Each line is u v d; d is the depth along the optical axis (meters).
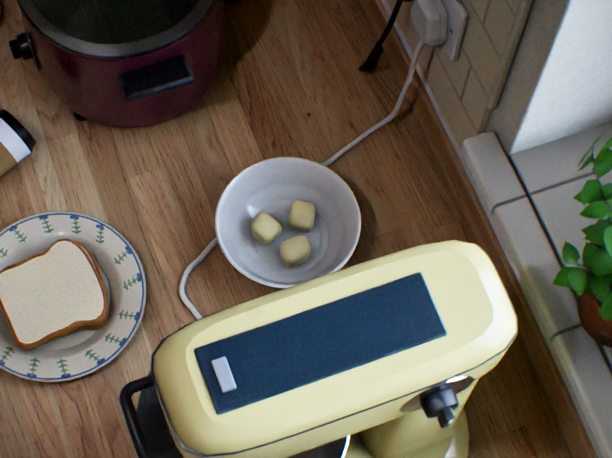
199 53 1.322
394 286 0.966
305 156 1.407
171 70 1.279
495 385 1.300
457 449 1.238
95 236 1.352
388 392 0.945
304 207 1.341
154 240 1.368
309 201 1.369
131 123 1.389
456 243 0.988
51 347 1.314
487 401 1.293
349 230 1.328
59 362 1.297
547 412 1.287
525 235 1.181
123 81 1.275
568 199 1.196
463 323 0.956
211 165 1.403
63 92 1.375
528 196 1.201
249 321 0.958
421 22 1.215
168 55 1.278
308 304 0.963
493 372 1.305
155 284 1.347
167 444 1.195
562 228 1.184
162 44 1.253
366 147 1.411
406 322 0.954
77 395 1.299
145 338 1.323
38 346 1.292
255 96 1.438
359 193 1.388
